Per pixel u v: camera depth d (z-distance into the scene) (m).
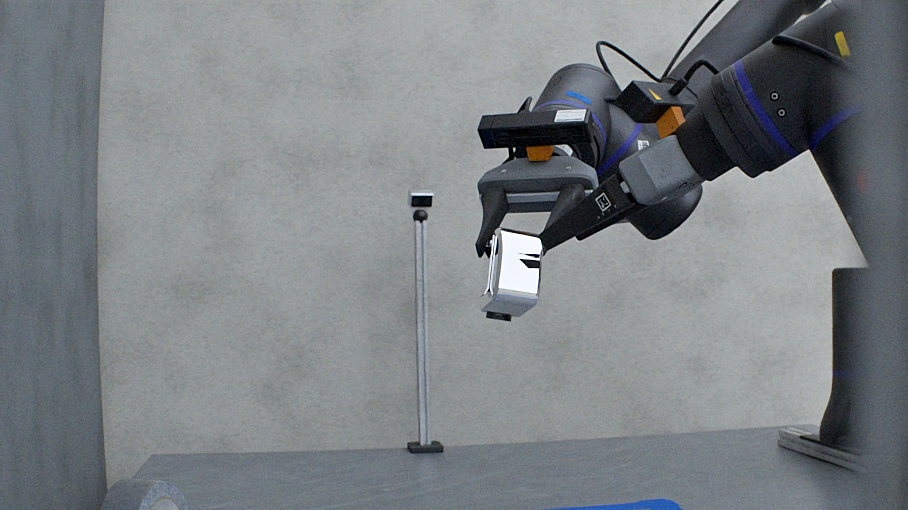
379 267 1.964
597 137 1.190
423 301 1.868
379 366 1.964
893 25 0.074
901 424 0.074
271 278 1.911
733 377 2.151
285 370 1.917
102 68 1.823
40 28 1.334
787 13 1.496
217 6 1.880
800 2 1.507
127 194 1.839
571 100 1.205
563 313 2.056
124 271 1.838
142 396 1.846
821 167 0.853
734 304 2.151
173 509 1.022
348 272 1.948
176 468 1.657
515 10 2.031
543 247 1.031
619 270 2.086
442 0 1.993
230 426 1.890
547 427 2.048
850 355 1.618
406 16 1.975
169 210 1.860
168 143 1.859
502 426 2.025
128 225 1.840
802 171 2.193
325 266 1.937
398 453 1.843
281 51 1.913
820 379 2.204
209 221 1.880
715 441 1.924
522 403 2.035
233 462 1.729
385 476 1.625
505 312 1.034
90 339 1.740
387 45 1.966
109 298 1.830
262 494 1.471
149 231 1.850
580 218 0.942
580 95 1.219
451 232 1.999
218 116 1.883
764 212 2.169
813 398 2.200
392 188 1.970
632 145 1.254
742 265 2.156
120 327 1.836
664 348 2.111
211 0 1.876
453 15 1.999
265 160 1.907
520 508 1.394
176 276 1.864
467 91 2.006
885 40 0.075
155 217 1.853
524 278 0.991
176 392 1.863
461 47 2.003
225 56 1.885
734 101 0.871
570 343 2.060
